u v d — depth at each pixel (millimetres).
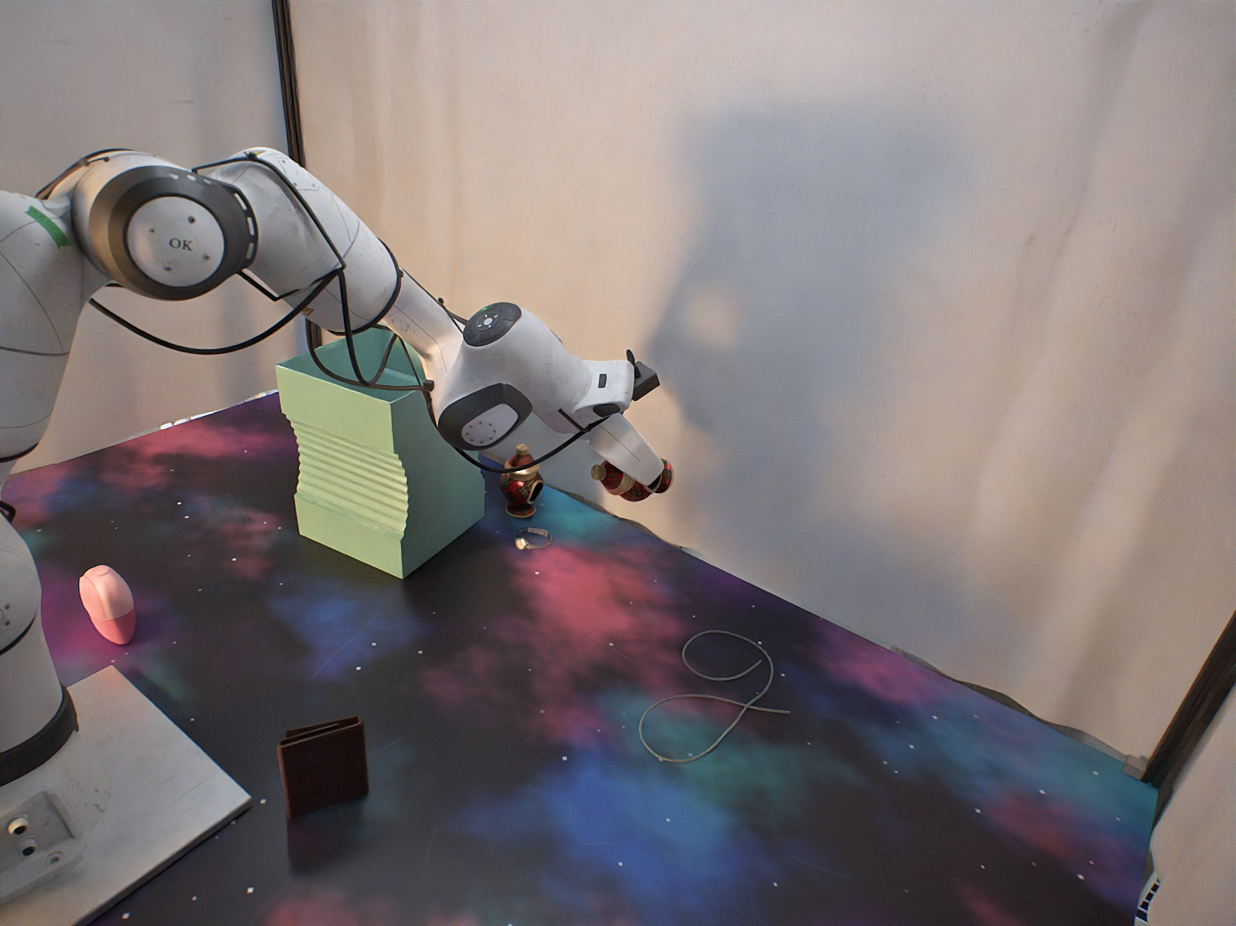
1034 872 893
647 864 867
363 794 915
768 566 1285
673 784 957
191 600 1177
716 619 1220
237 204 681
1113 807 977
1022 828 941
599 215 1252
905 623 1171
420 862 851
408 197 1494
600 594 1252
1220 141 785
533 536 1374
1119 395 913
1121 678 1025
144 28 1348
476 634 1155
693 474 1310
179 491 1417
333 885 824
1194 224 821
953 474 1050
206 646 1099
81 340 1435
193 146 1467
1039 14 832
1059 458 967
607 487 1114
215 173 727
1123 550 959
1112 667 1026
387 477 1198
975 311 963
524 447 1376
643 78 1130
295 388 1181
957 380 1004
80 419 1480
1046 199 882
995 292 943
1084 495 974
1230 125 778
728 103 1056
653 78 1114
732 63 1036
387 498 1220
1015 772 1011
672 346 1254
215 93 1476
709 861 875
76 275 667
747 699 1083
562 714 1038
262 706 1016
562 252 1308
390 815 896
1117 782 1010
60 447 1467
